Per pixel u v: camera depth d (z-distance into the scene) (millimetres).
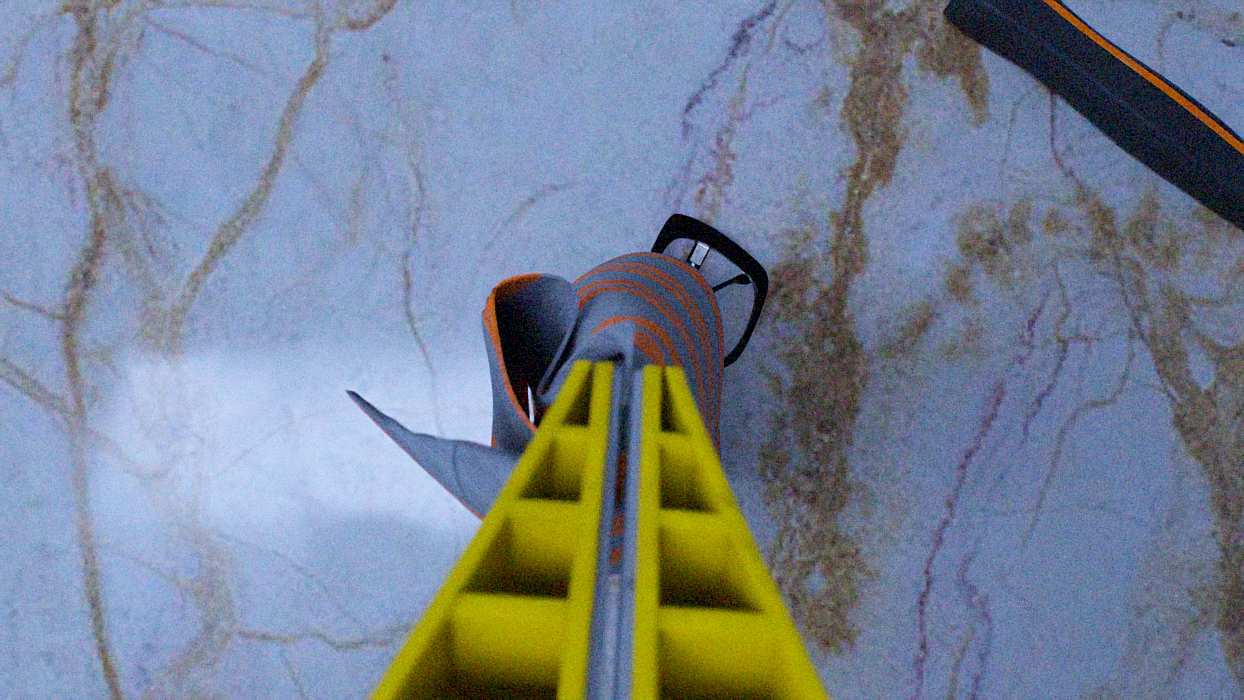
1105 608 444
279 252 445
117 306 440
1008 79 468
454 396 442
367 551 433
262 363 440
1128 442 453
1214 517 451
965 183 462
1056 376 454
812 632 438
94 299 440
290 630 429
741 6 466
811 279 454
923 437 449
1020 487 448
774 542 441
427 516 436
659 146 458
